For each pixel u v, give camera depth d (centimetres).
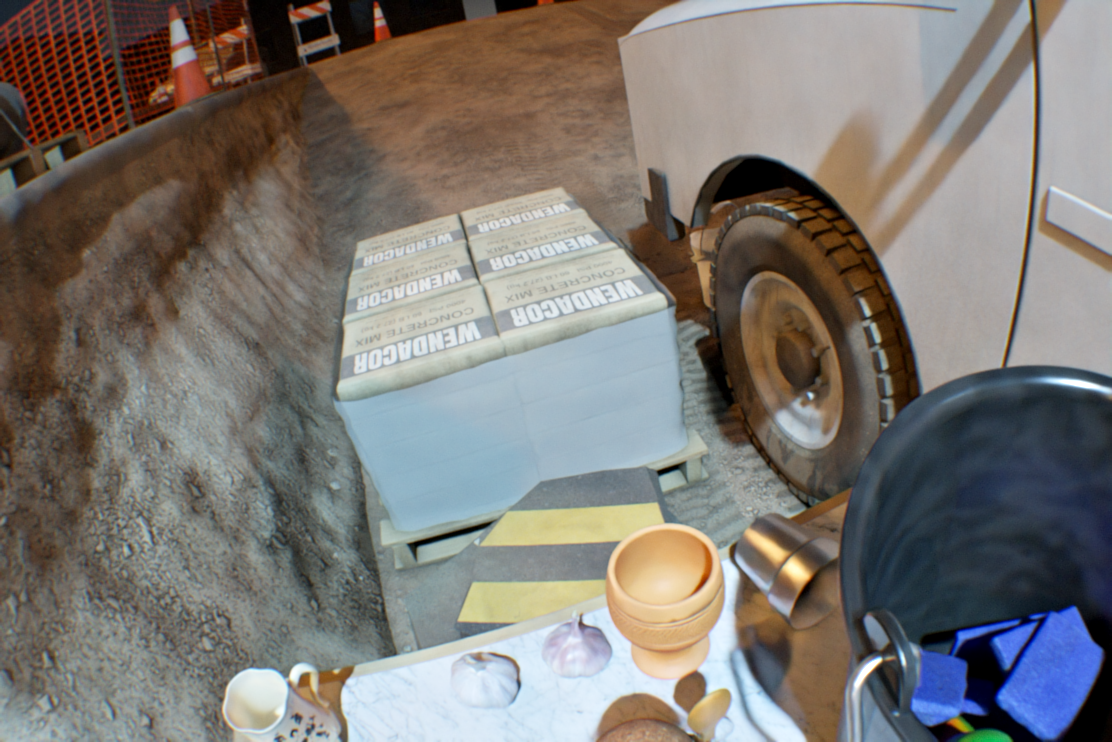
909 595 37.4
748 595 51.7
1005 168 62.5
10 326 79.8
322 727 41.0
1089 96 43.1
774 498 161.3
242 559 121.3
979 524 35.5
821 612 47.4
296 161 423.1
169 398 135.2
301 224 328.3
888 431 29.8
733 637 48.2
